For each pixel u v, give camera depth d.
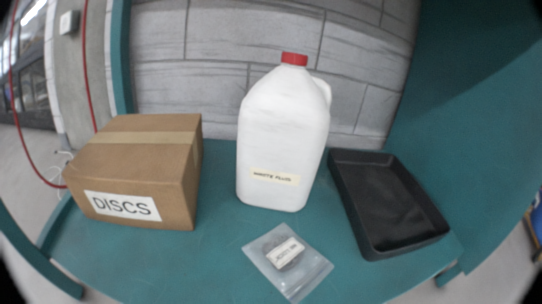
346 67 0.531
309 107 0.260
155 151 0.277
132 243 0.223
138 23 0.390
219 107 0.564
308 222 0.341
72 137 0.537
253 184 0.327
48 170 0.386
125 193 0.213
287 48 0.493
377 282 0.220
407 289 0.194
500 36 0.128
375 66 0.532
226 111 0.573
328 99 0.303
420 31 0.434
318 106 0.262
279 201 0.340
